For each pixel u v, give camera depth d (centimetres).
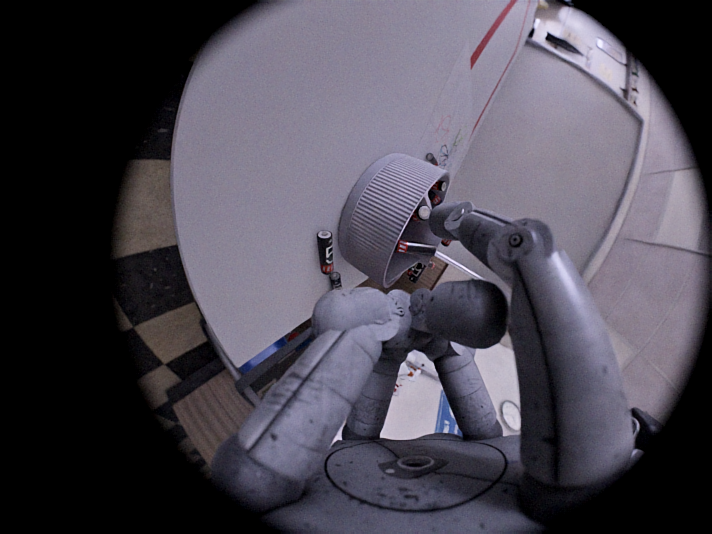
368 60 5.3
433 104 14.6
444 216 6.7
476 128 45.7
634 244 87.3
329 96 5.6
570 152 40.8
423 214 12.0
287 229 8.7
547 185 49.2
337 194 11.5
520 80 36.7
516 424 86.0
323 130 6.9
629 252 93.2
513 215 57.8
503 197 57.2
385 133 11.8
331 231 13.4
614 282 106.2
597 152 35.0
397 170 12.7
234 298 6.4
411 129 14.7
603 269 129.3
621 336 72.9
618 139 27.0
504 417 90.4
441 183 17.2
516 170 52.1
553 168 46.1
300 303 13.8
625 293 86.5
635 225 88.2
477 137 52.9
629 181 29.9
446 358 5.7
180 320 24.2
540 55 26.4
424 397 96.5
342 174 10.7
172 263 20.0
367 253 14.0
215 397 29.1
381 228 12.5
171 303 20.3
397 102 10.1
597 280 134.2
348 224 13.4
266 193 6.1
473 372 5.3
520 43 22.5
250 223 6.0
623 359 59.6
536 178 50.1
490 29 8.7
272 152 5.2
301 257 11.3
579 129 35.2
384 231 12.5
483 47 11.9
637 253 81.2
